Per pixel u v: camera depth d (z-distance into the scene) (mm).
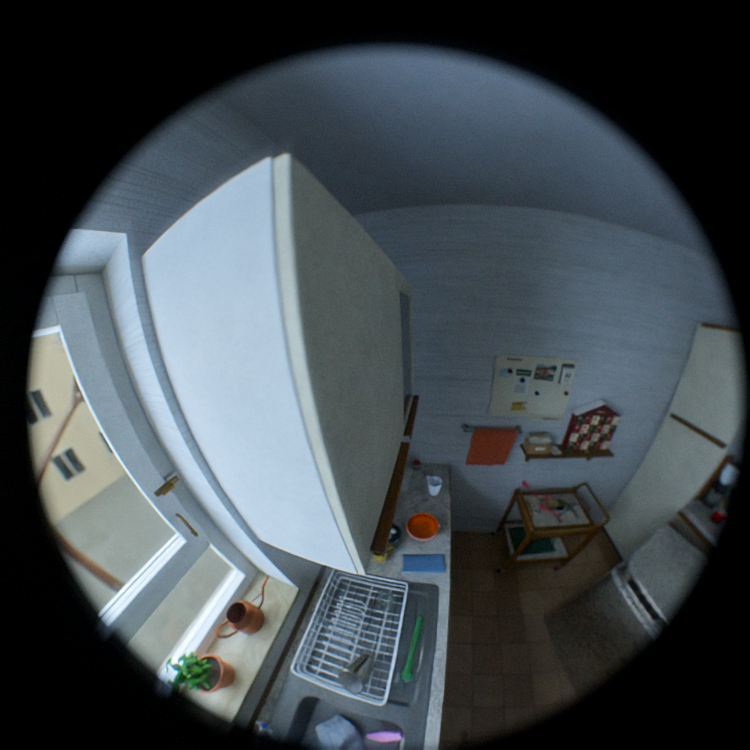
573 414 1043
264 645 365
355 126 319
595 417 965
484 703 482
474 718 417
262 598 479
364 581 716
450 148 405
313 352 193
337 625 539
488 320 999
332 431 240
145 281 185
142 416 306
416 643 461
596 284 745
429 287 1000
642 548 494
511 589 1129
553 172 407
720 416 436
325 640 482
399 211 850
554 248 743
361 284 306
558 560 1088
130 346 229
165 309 196
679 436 712
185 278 169
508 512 1449
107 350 222
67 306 129
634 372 845
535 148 328
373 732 246
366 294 333
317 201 156
